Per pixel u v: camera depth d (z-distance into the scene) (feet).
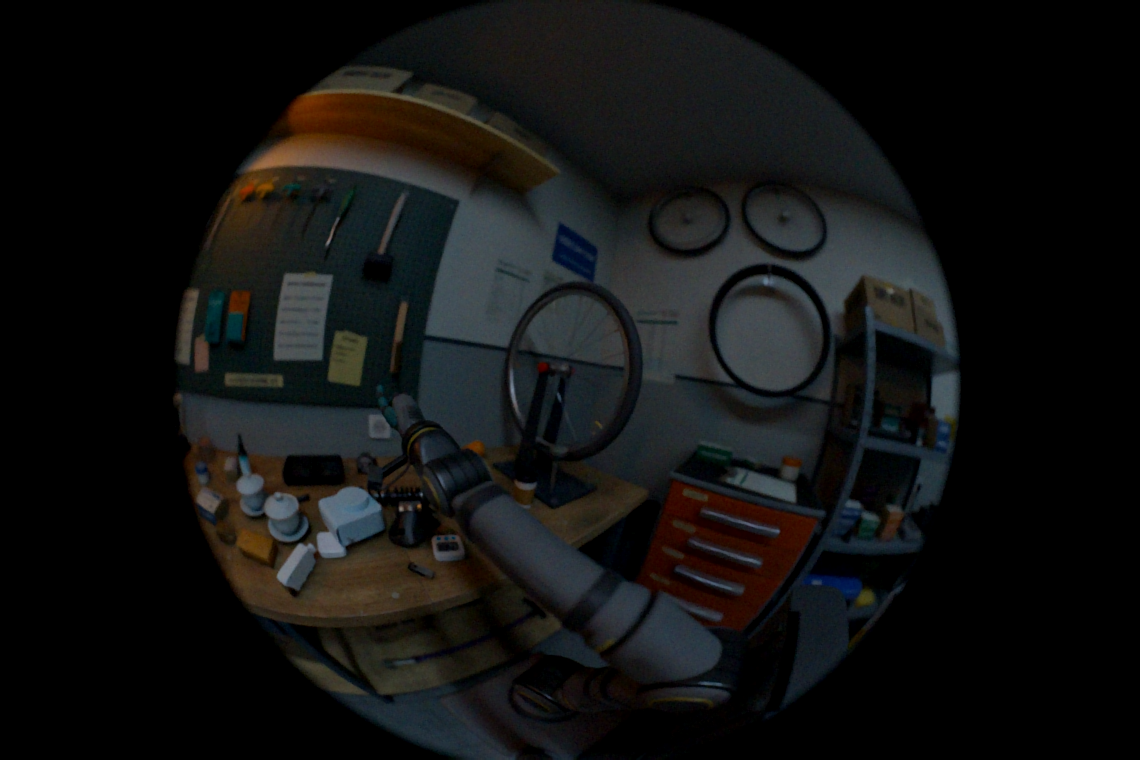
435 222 2.271
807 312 2.447
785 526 1.537
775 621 0.265
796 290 2.550
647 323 4.470
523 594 2.845
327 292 1.556
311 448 1.612
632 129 2.543
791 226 2.395
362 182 1.401
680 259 3.995
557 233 3.768
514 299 3.430
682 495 2.432
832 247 1.871
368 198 1.554
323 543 0.740
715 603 1.807
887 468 1.066
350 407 1.998
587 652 2.130
